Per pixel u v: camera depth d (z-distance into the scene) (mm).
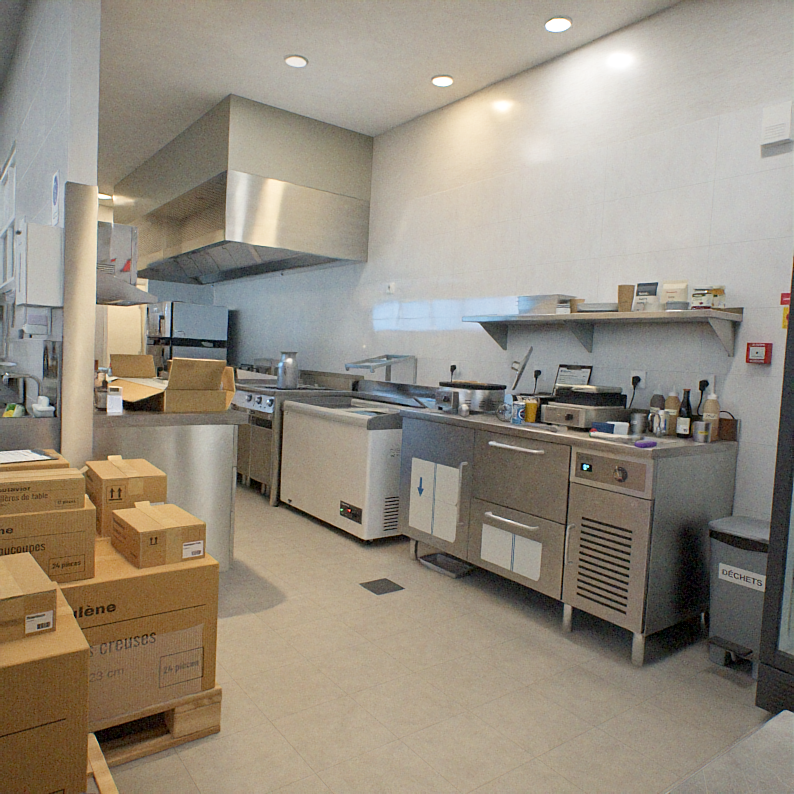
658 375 3134
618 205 3321
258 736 1945
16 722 1187
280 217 4722
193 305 6974
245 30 3543
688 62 3021
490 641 2686
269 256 5896
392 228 4944
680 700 2283
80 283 2394
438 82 4057
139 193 6339
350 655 2498
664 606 2533
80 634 1306
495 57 3710
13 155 4087
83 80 2349
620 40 3320
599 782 1811
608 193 3371
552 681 2374
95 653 1728
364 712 2105
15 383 3414
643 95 3211
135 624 1786
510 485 2990
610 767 1881
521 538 2931
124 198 6828
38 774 1217
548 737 2016
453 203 4369
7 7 3425
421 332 4646
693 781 465
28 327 2589
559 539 2756
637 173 3233
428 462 3480
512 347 3920
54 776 1234
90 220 2397
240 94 4439
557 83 3653
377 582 3317
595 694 2295
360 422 3877
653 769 1882
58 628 1328
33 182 3126
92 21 2352
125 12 3415
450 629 2785
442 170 4470
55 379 2474
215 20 3451
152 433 2700
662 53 3129
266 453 4875
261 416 4919
